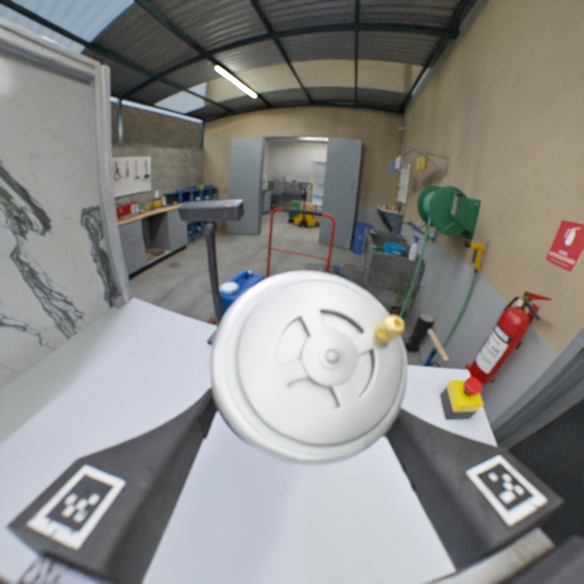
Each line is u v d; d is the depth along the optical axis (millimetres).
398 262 1924
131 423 240
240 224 4344
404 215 2840
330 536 142
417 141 2080
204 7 712
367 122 2914
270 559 117
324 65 2551
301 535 144
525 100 409
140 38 833
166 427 63
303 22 950
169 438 57
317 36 1125
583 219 286
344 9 787
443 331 1290
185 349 431
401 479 206
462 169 1081
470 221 986
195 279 2533
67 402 219
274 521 159
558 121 306
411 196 2490
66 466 137
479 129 779
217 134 3592
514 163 559
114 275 507
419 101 1781
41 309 274
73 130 247
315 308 71
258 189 3996
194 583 85
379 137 3004
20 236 210
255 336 62
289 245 3957
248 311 69
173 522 133
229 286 1158
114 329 435
